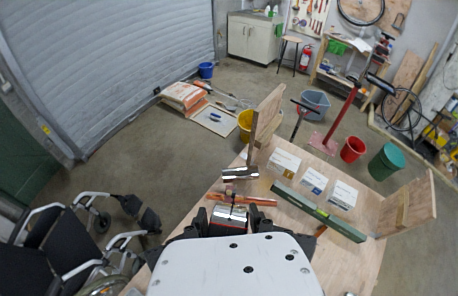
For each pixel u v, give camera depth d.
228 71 2.647
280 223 0.547
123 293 0.376
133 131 1.834
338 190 0.554
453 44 0.808
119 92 1.608
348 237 0.503
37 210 0.570
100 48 1.163
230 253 0.099
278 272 0.079
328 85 2.595
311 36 2.249
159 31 1.597
